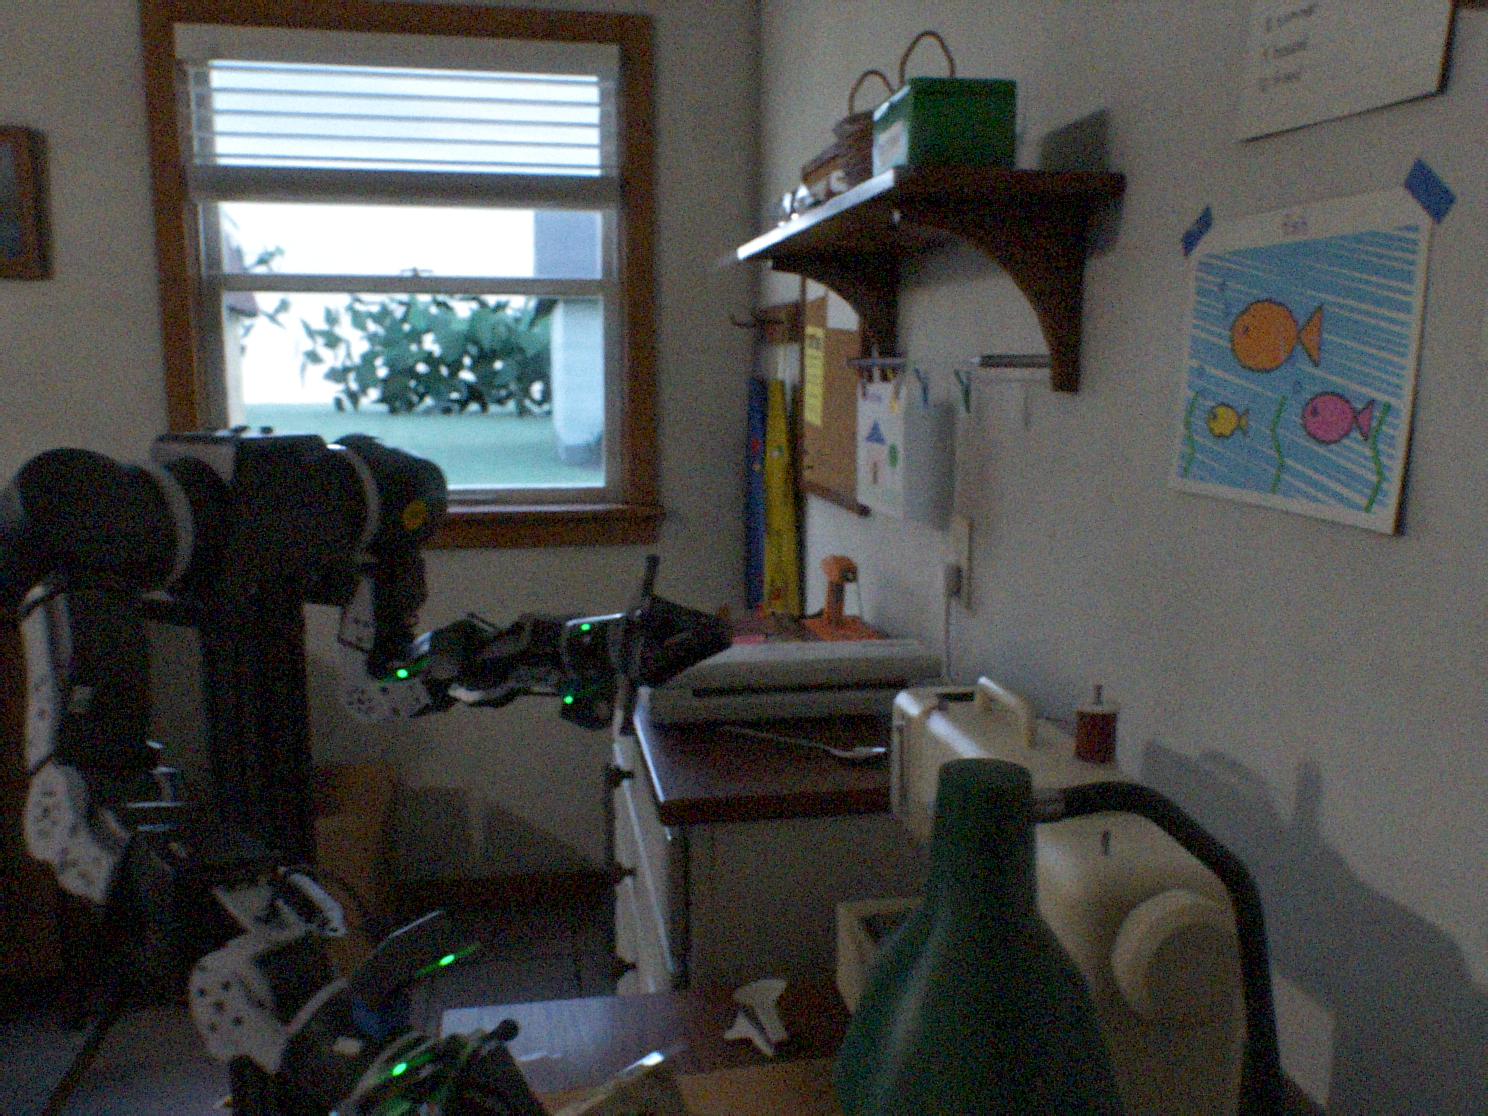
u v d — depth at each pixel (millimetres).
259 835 1048
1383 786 808
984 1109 529
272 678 1047
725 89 2792
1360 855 833
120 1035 2421
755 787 1177
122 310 2647
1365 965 830
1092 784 577
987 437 1483
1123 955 691
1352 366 827
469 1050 667
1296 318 885
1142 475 1113
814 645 1460
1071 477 1258
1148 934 682
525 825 2982
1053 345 1227
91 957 2446
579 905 3009
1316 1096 886
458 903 2971
